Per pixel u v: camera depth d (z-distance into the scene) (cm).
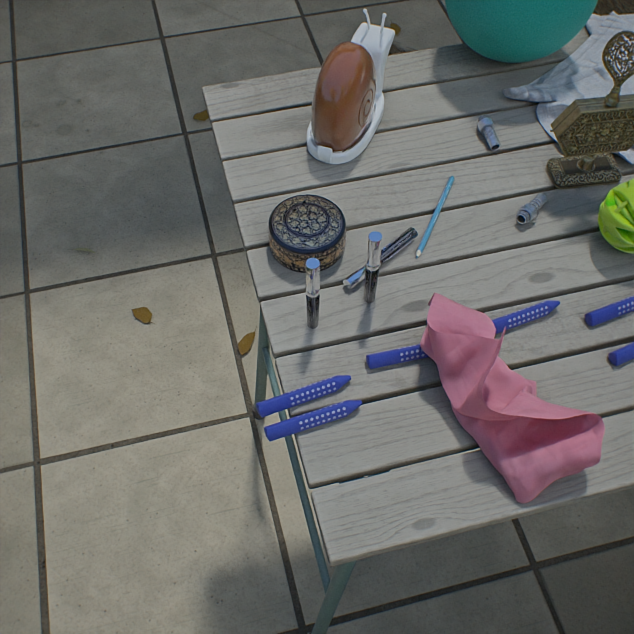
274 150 88.1
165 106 200.3
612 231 75.3
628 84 92.2
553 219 81.5
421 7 224.8
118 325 160.7
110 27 220.0
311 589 129.8
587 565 131.7
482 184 84.4
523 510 63.2
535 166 86.0
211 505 138.2
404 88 94.4
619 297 75.6
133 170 186.9
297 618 127.2
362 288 76.3
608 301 75.3
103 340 158.6
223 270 169.0
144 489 140.0
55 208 179.9
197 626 126.4
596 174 83.5
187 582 130.5
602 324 73.7
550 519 136.6
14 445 145.1
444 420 67.9
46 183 184.6
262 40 216.2
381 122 90.3
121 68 209.3
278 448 144.6
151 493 139.6
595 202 82.8
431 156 87.0
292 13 223.4
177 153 190.1
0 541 134.6
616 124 78.3
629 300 73.7
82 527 136.1
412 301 75.4
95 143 192.4
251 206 82.7
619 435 67.0
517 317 72.7
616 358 70.3
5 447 144.8
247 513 137.3
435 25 219.8
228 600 128.7
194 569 131.7
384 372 70.8
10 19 222.6
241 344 157.0
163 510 137.7
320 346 73.2
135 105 200.6
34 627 126.4
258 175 85.4
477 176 85.2
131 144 192.4
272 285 76.6
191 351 157.0
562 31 86.9
